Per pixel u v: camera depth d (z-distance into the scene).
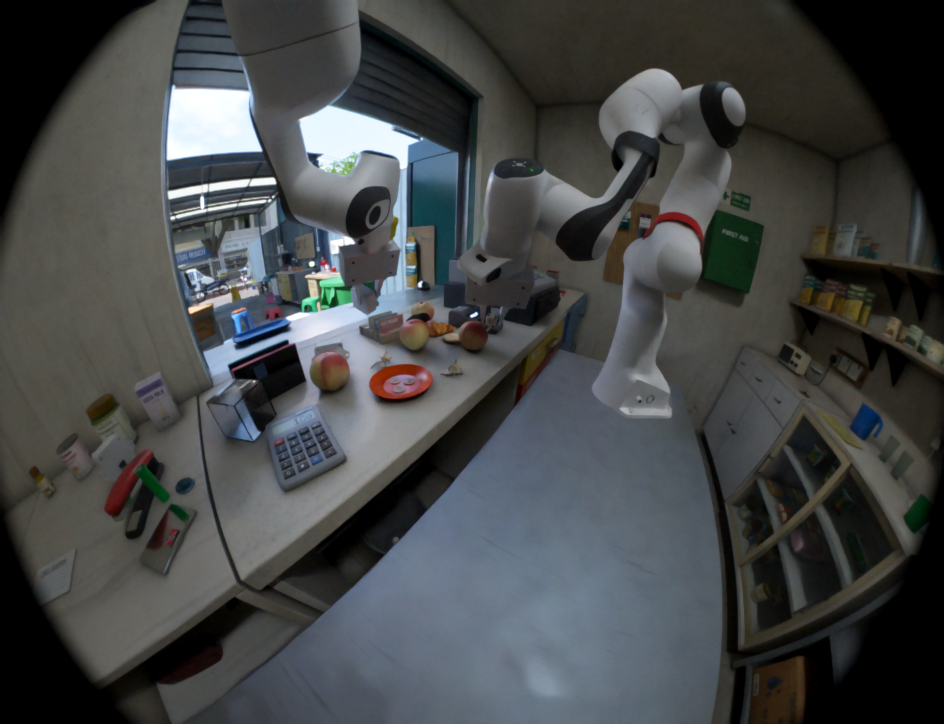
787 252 0.674
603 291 1.632
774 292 0.829
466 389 0.472
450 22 0.451
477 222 1.173
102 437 0.137
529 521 0.277
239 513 0.193
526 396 0.536
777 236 0.689
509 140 1.131
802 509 0.313
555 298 0.934
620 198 0.256
